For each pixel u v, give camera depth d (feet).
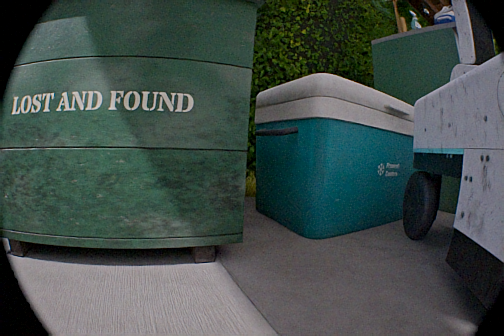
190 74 1.209
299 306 1.005
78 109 0.954
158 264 1.289
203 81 1.246
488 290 0.533
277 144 2.307
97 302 0.779
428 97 1.471
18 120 0.757
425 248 1.590
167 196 1.230
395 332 0.724
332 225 1.933
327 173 1.831
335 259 1.532
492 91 0.643
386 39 3.573
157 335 0.699
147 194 1.180
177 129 1.218
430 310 0.808
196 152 1.278
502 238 0.536
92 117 0.999
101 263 1.133
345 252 1.645
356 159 1.950
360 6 5.276
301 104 1.922
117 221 1.113
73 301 0.710
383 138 2.091
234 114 1.348
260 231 2.066
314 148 1.836
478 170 0.811
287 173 2.166
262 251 1.649
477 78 0.760
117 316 0.737
